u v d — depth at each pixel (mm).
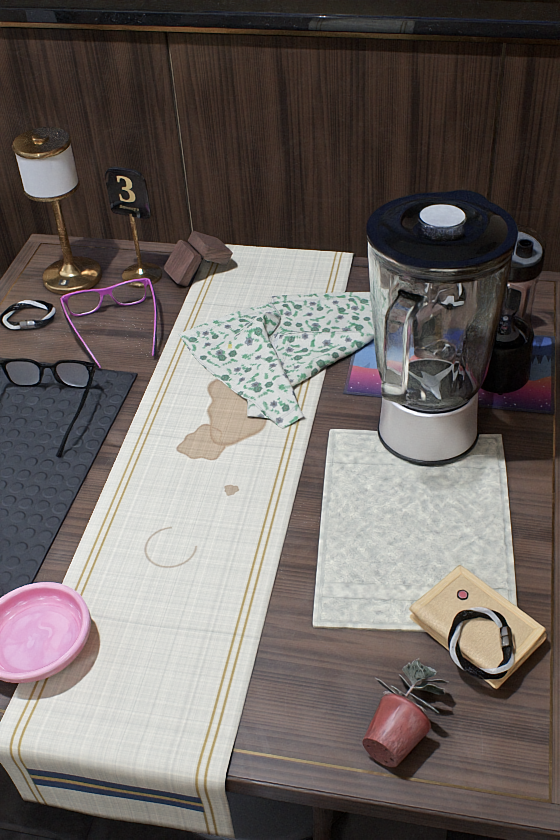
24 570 1153
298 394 1355
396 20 1776
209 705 1015
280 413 1320
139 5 1881
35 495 1239
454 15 1771
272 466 1258
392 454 1259
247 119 2003
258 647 1065
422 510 1188
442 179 2007
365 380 1370
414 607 1055
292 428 1307
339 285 1534
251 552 1158
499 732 978
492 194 2007
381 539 1159
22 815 1722
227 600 1110
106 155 2128
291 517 1196
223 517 1201
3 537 1191
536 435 1277
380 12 1797
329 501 1206
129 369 1414
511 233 1077
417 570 1123
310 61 1893
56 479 1257
